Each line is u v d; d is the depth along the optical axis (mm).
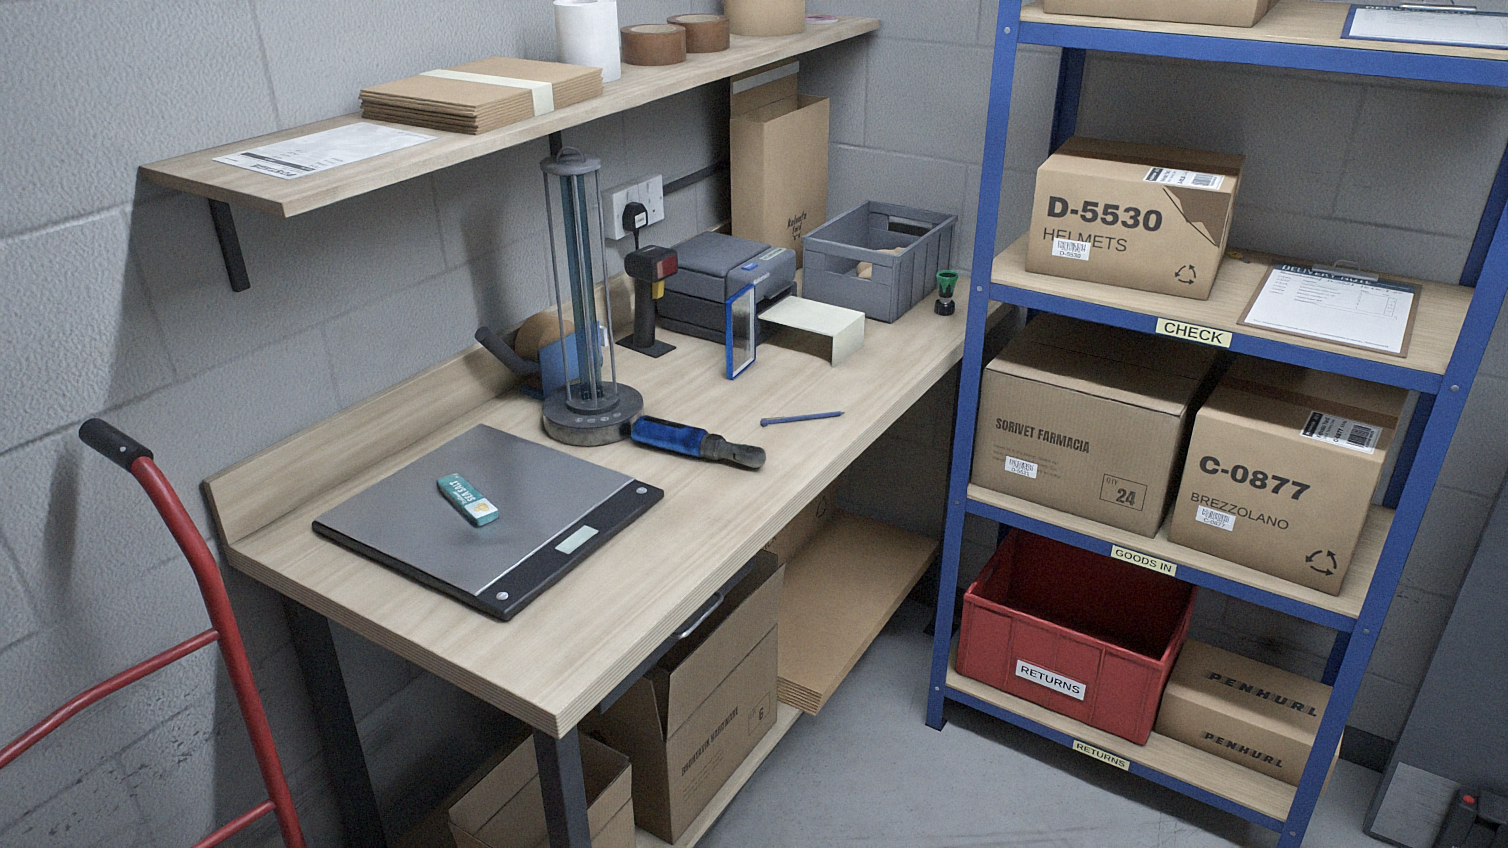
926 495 2539
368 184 1157
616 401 1655
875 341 1947
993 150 1688
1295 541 1731
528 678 1181
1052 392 1859
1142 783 2181
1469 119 1648
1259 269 1812
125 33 1149
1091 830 2080
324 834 1727
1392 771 1971
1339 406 1757
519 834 1762
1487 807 1844
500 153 1662
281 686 1570
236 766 1538
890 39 2104
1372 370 1525
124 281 1218
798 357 1891
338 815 1743
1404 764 1951
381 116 1372
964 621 2191
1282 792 1983
